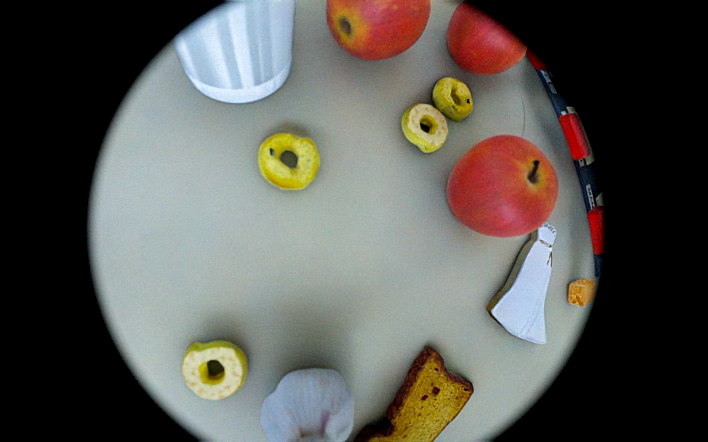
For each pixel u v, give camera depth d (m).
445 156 0.170
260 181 0.134
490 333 0.172
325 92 0.149
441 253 0.164
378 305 0.149
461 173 0.130
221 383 0.110
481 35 0.133
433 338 0.158
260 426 0.124
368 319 0.146
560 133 0.219
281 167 0.127
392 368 0.148
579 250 0.214
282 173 0.127
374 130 0.156
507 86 0.199
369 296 0.147
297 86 0.144
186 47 0.086
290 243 0.137
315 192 0.143
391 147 0.159
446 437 0.157
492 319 0.173
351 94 0.154
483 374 0.169
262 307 0.130
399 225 0.156
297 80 0.144
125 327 0.108
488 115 0.187
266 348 0.129
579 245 0.215
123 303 0.109
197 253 0.123
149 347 0.112
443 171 0.169
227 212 0.129
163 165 0.120
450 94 0.164
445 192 0.168
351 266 0.146
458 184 0.133
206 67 0.099
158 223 0.118
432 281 0.160
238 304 0.127
